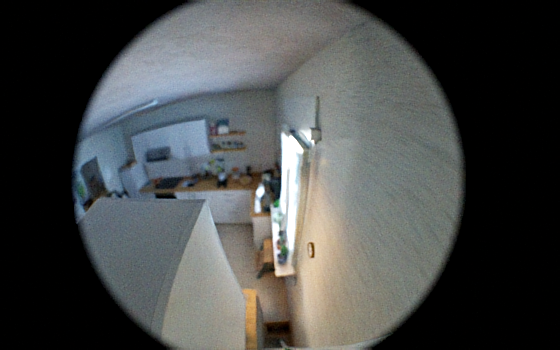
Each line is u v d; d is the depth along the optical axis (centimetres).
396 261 17.8
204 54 40.5
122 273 12.9
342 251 40.7
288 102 114.8
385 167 23.4
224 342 22.2
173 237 22.2
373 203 27.6
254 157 308.0
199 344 12.8
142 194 270.6
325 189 56.9
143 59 24.5
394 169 20.8
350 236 36.9
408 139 16.5
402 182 18.9
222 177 275.6
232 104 257.9
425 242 12.2
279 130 214.7
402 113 16.5
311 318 61.1
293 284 114.9
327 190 54.9
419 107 12.4
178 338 9.4
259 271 218.3
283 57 55.1
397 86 15.6
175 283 15.1
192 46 30.3
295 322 104.9
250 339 70.1
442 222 9.5
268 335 111.3
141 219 25.2
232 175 301.8
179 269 17.3
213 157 303.6
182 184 286.3
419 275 11.2
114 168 237.5
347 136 37.4
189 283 18.8
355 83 28.1
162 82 62.8
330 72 39.3
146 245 19.5
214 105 256.0
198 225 26.9
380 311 16.7
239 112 265.9
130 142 268.4
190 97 204.0
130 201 30.7
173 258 18.4
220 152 299.6
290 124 121.8
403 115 16.4
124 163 275.9
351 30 20.2
